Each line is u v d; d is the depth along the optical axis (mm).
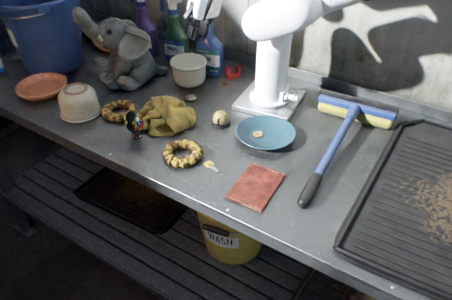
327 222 919
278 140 1150
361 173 1048
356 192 994
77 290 1660
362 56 1283
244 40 1488
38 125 1209
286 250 891
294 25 1001
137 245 1517
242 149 1123
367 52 1268
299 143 1145
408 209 944
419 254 842
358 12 1219
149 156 1098
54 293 1647
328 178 1032
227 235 1265
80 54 1480
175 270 1433
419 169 1053
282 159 1090
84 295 1643
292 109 1250
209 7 1211
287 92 1252
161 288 1378
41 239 1862
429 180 1017
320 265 856
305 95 1342
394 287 789
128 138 1160
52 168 1851
